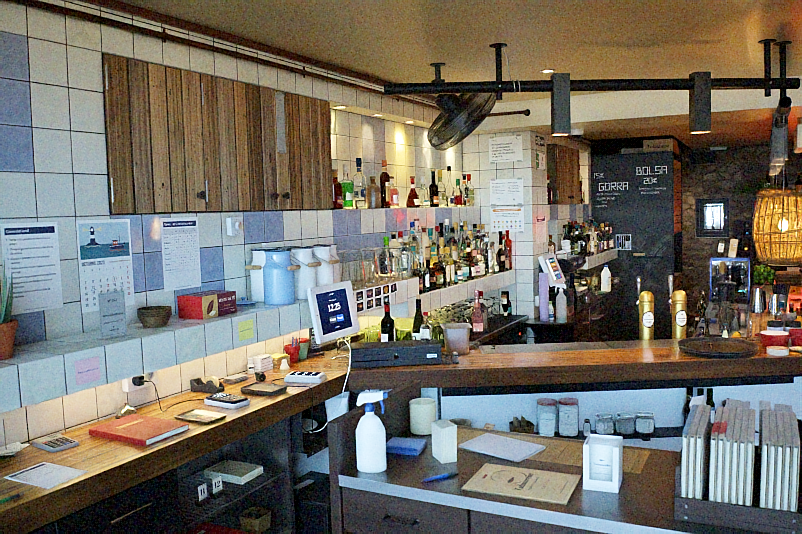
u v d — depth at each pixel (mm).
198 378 3148
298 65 3579
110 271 2559
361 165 4226
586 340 6454
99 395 2694
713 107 4721
